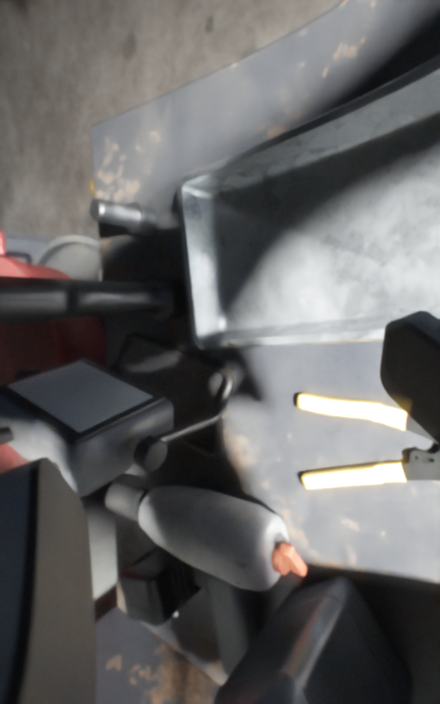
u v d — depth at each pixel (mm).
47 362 607
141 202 427
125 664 469
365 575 327
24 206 2246
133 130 421
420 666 312
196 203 357
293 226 322
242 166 317
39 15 1915
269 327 345
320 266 313
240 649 372
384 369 94
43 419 296
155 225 415
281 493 365
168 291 376
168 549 378
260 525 331
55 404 314
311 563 356
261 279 346
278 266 335
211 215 367
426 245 268
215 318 372
